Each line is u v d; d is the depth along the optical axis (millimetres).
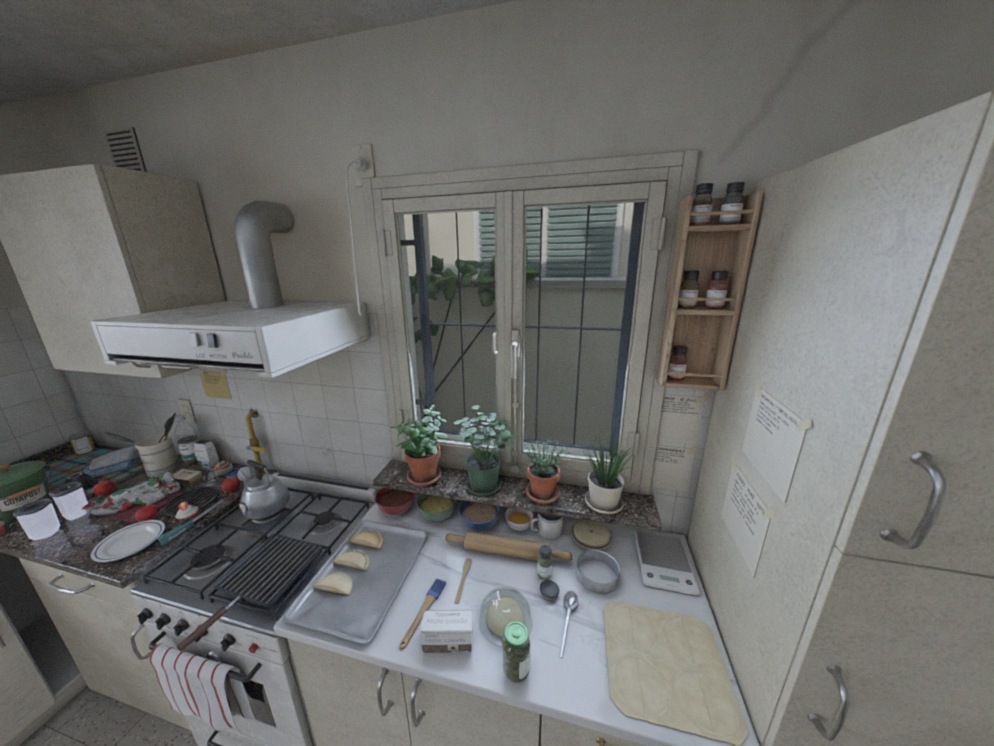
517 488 1276
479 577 1098
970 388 443
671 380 1041
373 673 958
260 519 1411
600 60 906
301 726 1119
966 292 416
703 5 826
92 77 1246
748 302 892
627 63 894
